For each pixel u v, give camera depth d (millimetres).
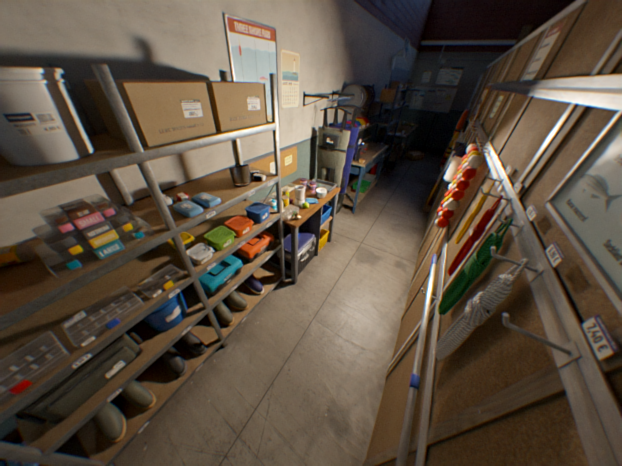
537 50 1113
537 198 592
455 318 827
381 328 2032
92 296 1111
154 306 1101
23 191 601
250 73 1599
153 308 1100
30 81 573
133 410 1371
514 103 1183
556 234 464
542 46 1072
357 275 2568
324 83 2523
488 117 1792
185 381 1531
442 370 756
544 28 1123
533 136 774
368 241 3115
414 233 3329
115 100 703
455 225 1409
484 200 923
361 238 3167
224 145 1635
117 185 1112
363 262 2754
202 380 1626
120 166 777
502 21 5121
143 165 840
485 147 1405
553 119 675
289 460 1304
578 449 268
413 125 6413
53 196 950
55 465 938
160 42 1086
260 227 1679
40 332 948
